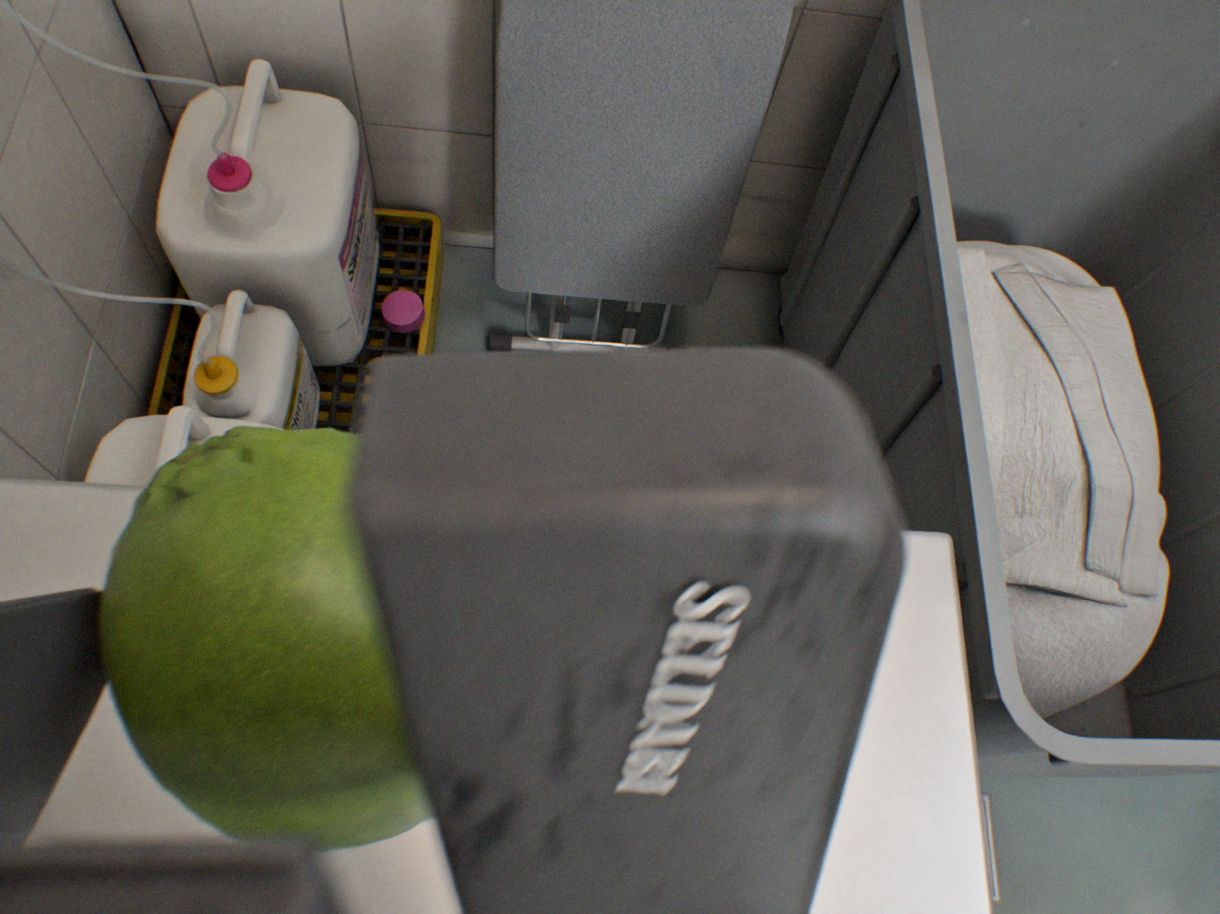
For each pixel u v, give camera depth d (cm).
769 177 153.9
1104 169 137.6
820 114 140.6
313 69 133.8
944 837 40.0
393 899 36.5
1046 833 145.1
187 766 12.9
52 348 113.8
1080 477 110.0
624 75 111.2
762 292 177.2
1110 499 108.9
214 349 122.9
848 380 118.4
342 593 12.7
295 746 12.6
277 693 12.4
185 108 141.2
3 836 12.2
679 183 125.6
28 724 12.7
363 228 140.1
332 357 146.1
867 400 110.5
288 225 122.3
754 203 160.1
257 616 12.4
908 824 40.0
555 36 106.7
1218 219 127.4
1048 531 110.2
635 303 149.6
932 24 115.5
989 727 78.4
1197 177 131.9
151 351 144.4
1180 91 124.0
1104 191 141.8
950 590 44.4
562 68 110.3
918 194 93.1
